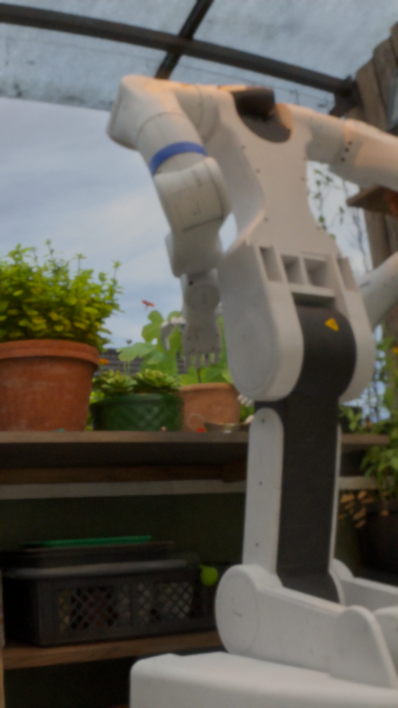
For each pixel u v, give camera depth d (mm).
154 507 1986
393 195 2065
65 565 1589
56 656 1518
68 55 2372
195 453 1737
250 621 1192
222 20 2244
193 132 1029
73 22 2166
